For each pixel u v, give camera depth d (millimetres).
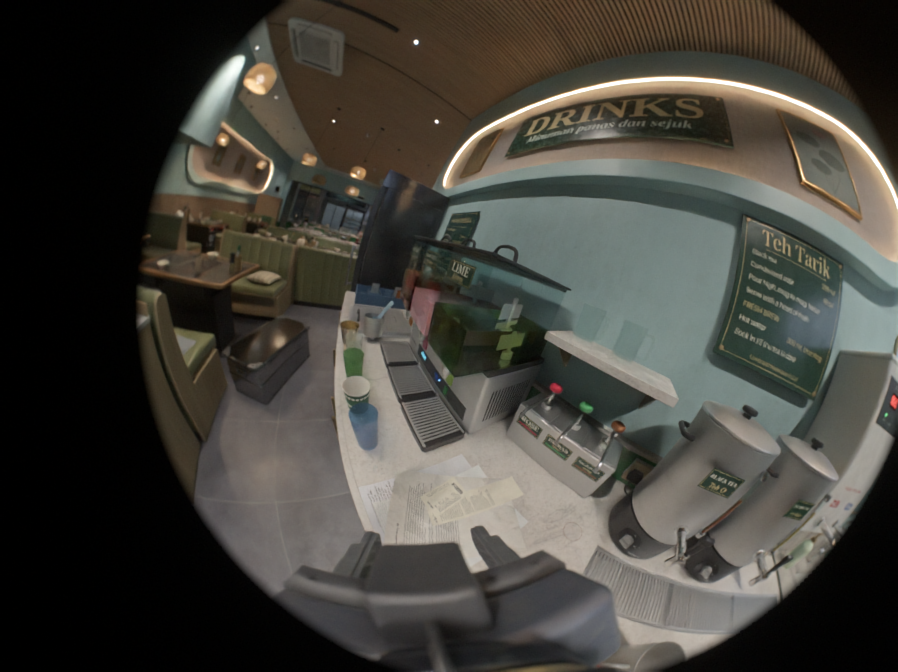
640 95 464
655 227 495
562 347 467
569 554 170
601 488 383
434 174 4035
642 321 503
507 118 1180
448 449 400
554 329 688
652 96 427
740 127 220
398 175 1014
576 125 689
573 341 489
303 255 1348
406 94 1210
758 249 264
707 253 388
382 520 136
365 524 108
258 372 346
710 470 145
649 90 449
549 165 726
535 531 228
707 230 386
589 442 413
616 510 266
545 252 755
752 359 260
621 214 571
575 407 585
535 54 705
